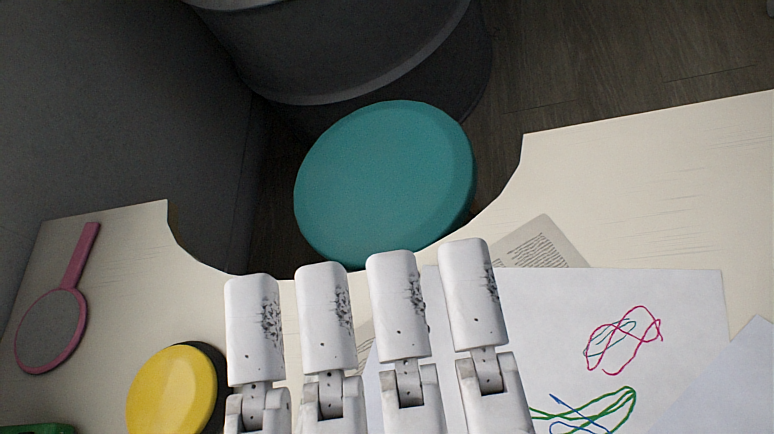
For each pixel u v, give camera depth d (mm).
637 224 505
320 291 136
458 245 137
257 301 137
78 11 940
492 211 561
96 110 950
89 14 964
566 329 481
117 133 991
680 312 459
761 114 511
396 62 1054
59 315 693
